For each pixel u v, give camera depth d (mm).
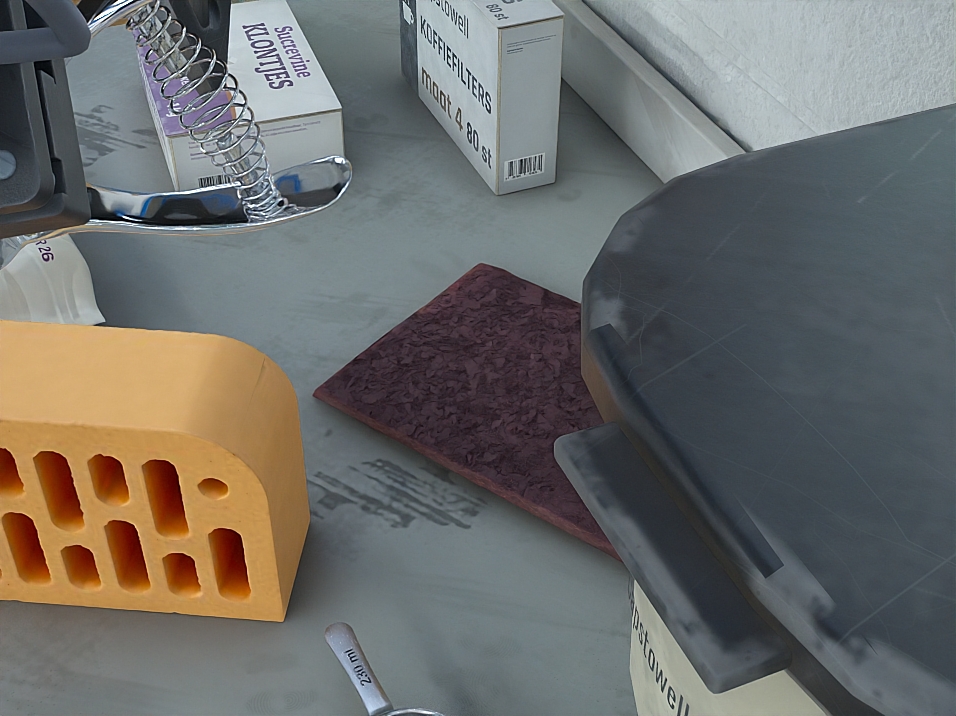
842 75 737
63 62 251
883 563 215
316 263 837
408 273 829
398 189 902
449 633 616
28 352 582
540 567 646
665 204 294
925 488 227
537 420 706
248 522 576
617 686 594
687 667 260
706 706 259
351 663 564
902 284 272
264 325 789
